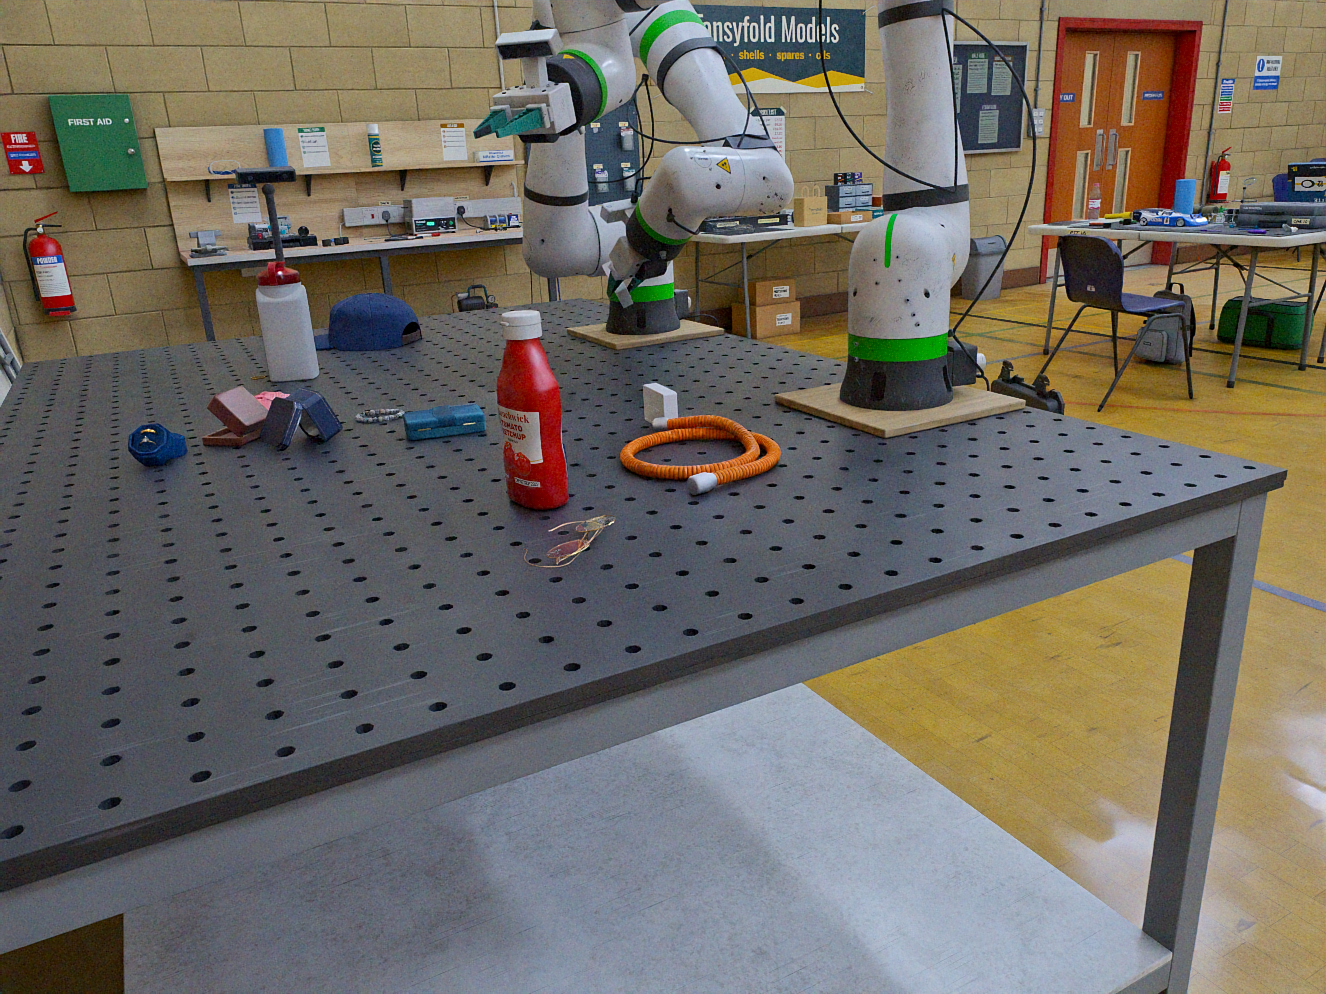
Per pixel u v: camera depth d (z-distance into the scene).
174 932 1.353
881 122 7.403
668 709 0.745
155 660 0.754
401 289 6.011
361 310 2.020
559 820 1.544
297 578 0.894
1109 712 2.177
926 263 1.258
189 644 0.783
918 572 0.841
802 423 1.319
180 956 1.311
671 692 0.742
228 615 0.825
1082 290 4.694
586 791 1.611
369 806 0.647
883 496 1.028
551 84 1.323
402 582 0.874
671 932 1.309
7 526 1.072
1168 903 1.229
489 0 5.817
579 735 0.712
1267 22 9.223
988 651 2.464
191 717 0.671
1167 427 4.259
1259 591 2.710
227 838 0.606
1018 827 1.828
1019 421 1.277
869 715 2.212
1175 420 4.357
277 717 0.676
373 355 1.966
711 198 1.477
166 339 5.465
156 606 0.850
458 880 1.425
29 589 0.900
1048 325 5.766
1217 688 1.119
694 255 6.933
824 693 2.311
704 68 1.615
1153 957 1.231
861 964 1.242
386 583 0.873
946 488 1.042
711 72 1.614
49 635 0.805
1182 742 1.165
